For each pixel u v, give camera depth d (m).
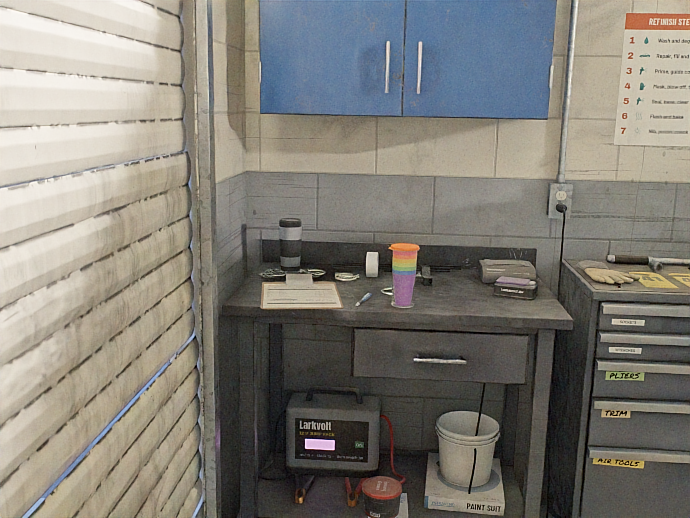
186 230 1.679
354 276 2.372
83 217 1.144
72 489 1.108
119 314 1.293
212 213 1.687
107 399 1.254
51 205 1.028
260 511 2.288
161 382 1.517
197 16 1.586
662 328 2.074
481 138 2.475
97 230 1.187
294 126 2.518
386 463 2.612
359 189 2.544
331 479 2.492
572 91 2.420
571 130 2.446
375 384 2.688
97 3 1.177
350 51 2.137
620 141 2.439
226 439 2.410
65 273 1.088
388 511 2.242
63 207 1.064
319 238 2.592
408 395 2.686
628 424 2.141
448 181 2.514
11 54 0.929
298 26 2.134
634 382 2.113
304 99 2.176
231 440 2.485
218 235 2.208
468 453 2.338
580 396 2.171
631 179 2.463
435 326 2.039
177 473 1.646
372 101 2.161
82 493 1.144
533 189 2.496
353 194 2.550
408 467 2.586
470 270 2.527
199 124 1.634
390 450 2.550
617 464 2.169
